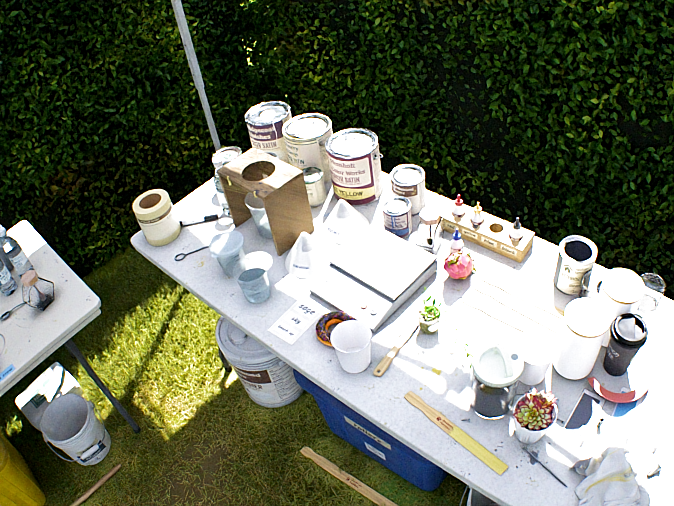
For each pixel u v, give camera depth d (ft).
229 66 9.866
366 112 9.645
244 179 5.352
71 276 5.879
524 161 7.766
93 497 6.388
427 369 4.380
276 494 6.172
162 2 8.350
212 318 8.198
